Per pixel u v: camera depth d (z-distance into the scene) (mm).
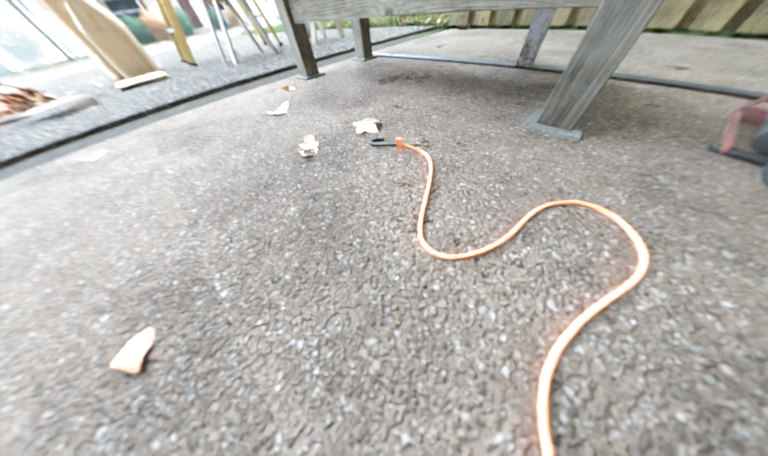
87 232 381
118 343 235
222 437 174
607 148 406
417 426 169
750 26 886
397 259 279
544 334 204
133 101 1166
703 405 157
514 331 209
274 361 210
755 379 163
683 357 180
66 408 195
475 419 168
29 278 316
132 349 220
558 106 431
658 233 267
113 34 1521
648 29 1324
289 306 248
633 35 305
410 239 299
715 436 145
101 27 1468
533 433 159
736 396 158
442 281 252
